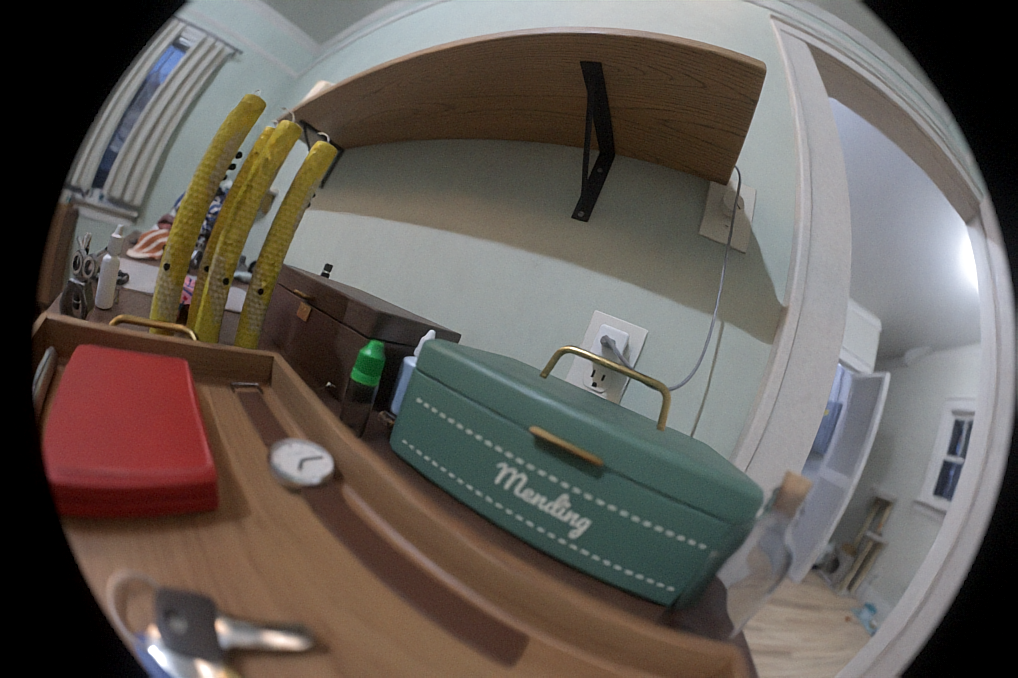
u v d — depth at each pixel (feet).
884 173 1.812
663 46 0.502
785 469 0.826
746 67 0.414
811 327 0.833
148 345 0.248
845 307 0.769
